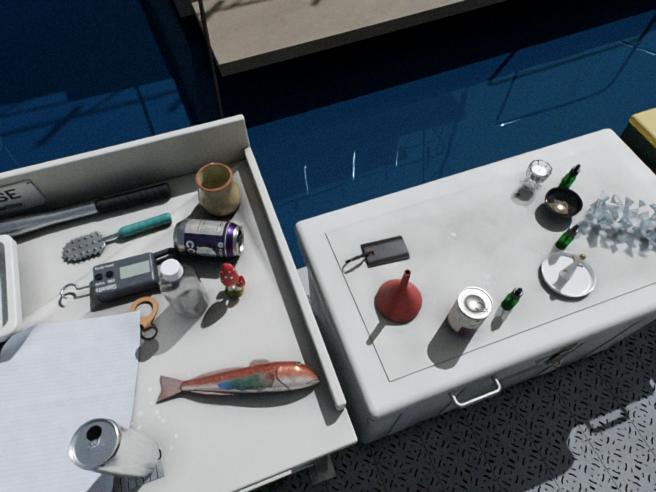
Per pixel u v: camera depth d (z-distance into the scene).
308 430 0.701
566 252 1.169
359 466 1.474
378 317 1.092
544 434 1.524
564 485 1.449
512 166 1.337
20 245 0.872
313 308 1.594
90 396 0.726
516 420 1.548
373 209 1.258
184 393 0.730
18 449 0.688
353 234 1.213
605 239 1.204
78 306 0.807
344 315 1.097
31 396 0.727
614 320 1.093
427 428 1.533
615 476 1.462
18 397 0.726
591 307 1.108
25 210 0.890
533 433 1.526
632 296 1.123
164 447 0.689
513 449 1.501
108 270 0.810
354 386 1.056
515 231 1.217
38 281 0.833
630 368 1.638
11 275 0.777
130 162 0.882
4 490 0.660
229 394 0.729
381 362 1.036
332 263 1.171
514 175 1.316
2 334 0.724
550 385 1.606
